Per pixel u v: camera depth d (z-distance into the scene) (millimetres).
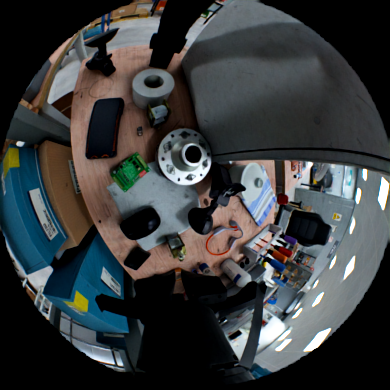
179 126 258
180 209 296
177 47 109
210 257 380
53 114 85
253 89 109
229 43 76
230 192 251
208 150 251
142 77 142
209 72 153
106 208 212
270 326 1879
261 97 107
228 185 234
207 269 338
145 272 277
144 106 197
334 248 1393
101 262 205
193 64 172
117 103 165
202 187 315
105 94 154
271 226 531
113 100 159
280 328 1461
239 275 330
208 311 51
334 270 1455
